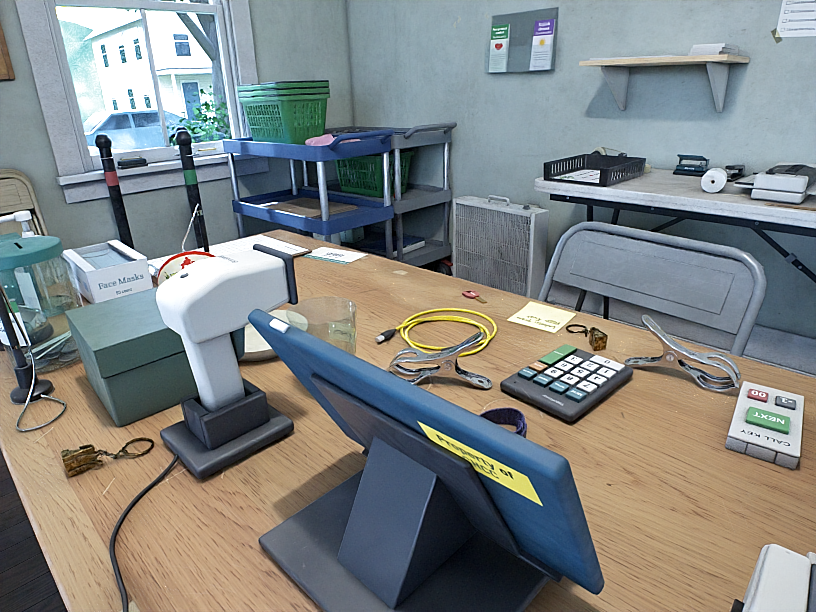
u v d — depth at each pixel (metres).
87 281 0.840
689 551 0.371
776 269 1.933
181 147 2.085
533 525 0.284
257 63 2.793
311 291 0.897
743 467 0.450
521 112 2.497
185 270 0.462
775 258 1.924
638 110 2.115
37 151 2.182
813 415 0.515
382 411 0.312
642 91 2.081
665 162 2.103
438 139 2.678
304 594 0.352
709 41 1.860
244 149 2.526
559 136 2.398
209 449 0.478
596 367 0.587
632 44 2.051
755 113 1.829
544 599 0.342
